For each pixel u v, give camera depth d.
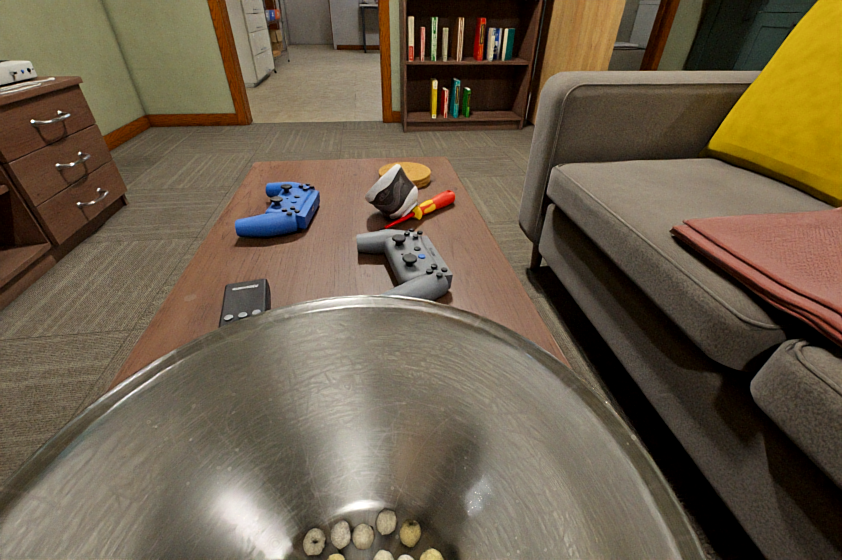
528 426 0.218
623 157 0.987
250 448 0.236
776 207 0.711
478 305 0.429
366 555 0.231
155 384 0.192
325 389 0.257
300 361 0.245
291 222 0.536
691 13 2.733
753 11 2.380
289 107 3.239
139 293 1.146
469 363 0.237
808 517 0.437
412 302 0.240
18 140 1.124
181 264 1.276
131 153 2.196
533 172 1.059
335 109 3.205
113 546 0.176
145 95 2.557
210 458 0.220
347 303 0.240
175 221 1.525
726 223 0.600
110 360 0.931
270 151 2.267
